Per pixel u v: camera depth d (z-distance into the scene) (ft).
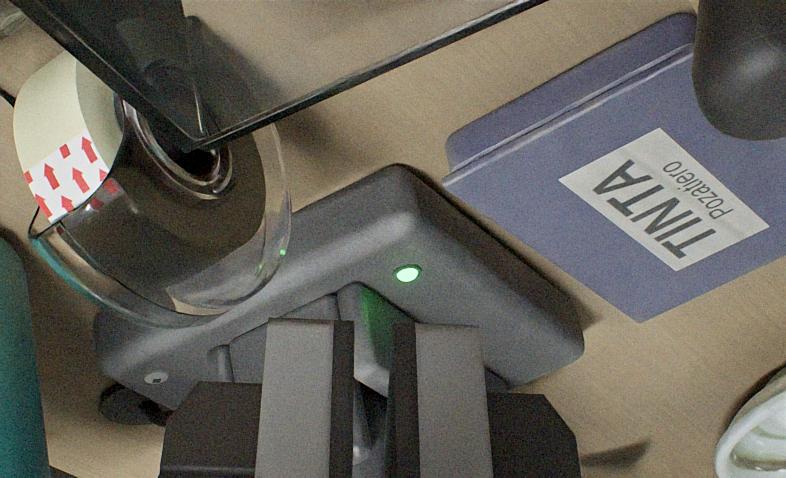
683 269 1.769
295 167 1.594
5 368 1.490
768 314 1.997
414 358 0.458
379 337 1.610
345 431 0.432
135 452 1.987
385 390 1.612
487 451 0.429
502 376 1.838
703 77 1.269
